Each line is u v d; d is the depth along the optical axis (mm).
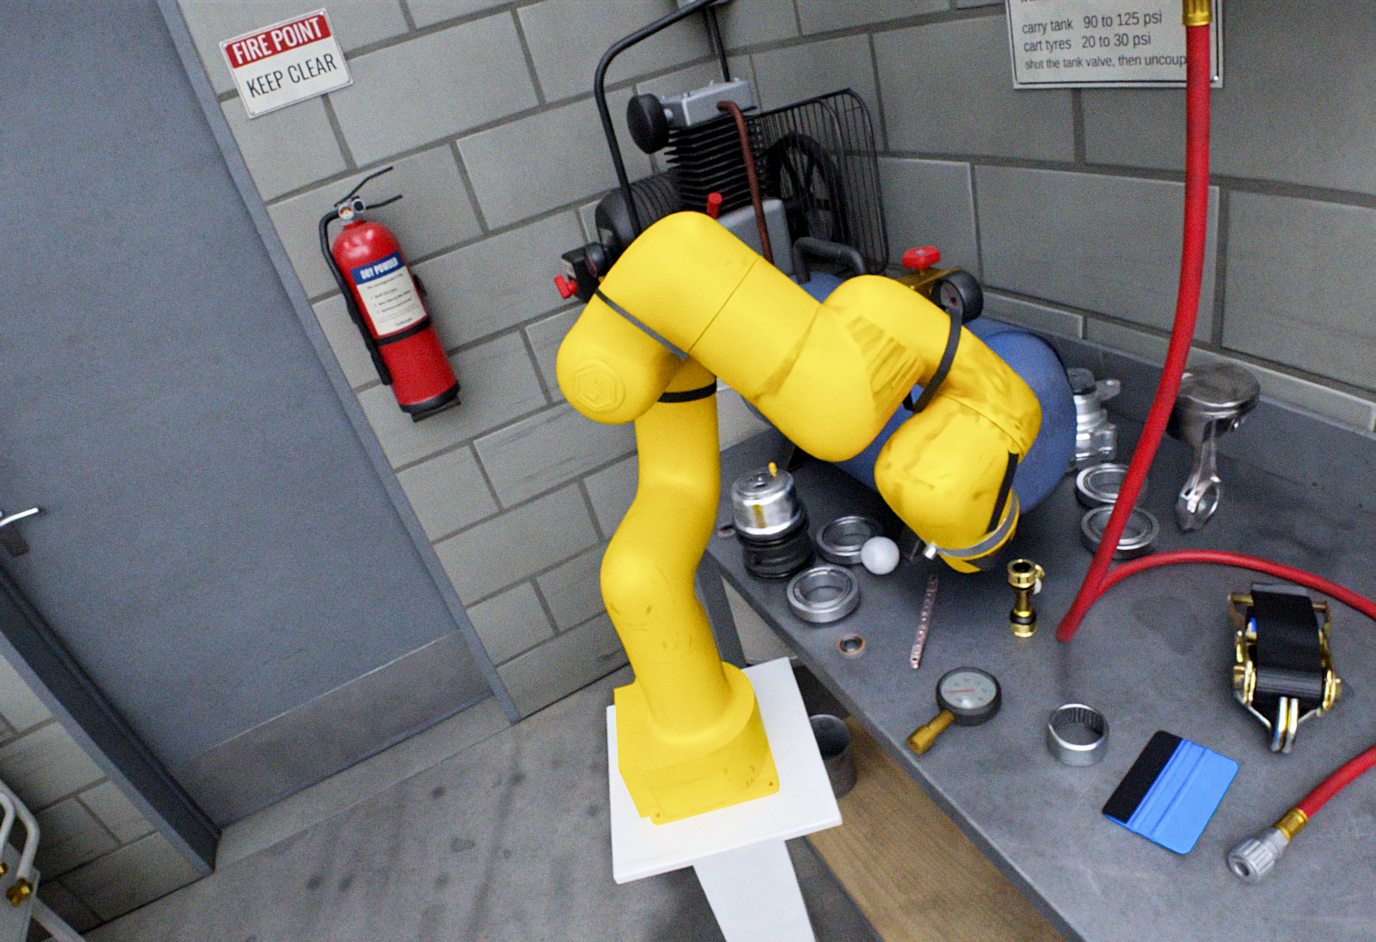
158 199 1424
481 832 1795
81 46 1268
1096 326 1034
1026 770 628
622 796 774
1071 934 517
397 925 1624
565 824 1759
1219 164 776
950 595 826
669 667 673
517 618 1959
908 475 501
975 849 1243
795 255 1014
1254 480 846
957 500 492
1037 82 942
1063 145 955
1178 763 585
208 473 1655
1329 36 613
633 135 1198
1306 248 727
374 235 1384
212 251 1502
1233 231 795
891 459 513
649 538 646
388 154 1452
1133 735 626
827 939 1388
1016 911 1137
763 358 480
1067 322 1079
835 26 1249
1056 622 755
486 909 1613
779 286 483
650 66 1594
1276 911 473
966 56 1032
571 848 1699
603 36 1532
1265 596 642
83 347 1458
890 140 1256
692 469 707
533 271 1654
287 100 1341
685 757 702
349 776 2055
